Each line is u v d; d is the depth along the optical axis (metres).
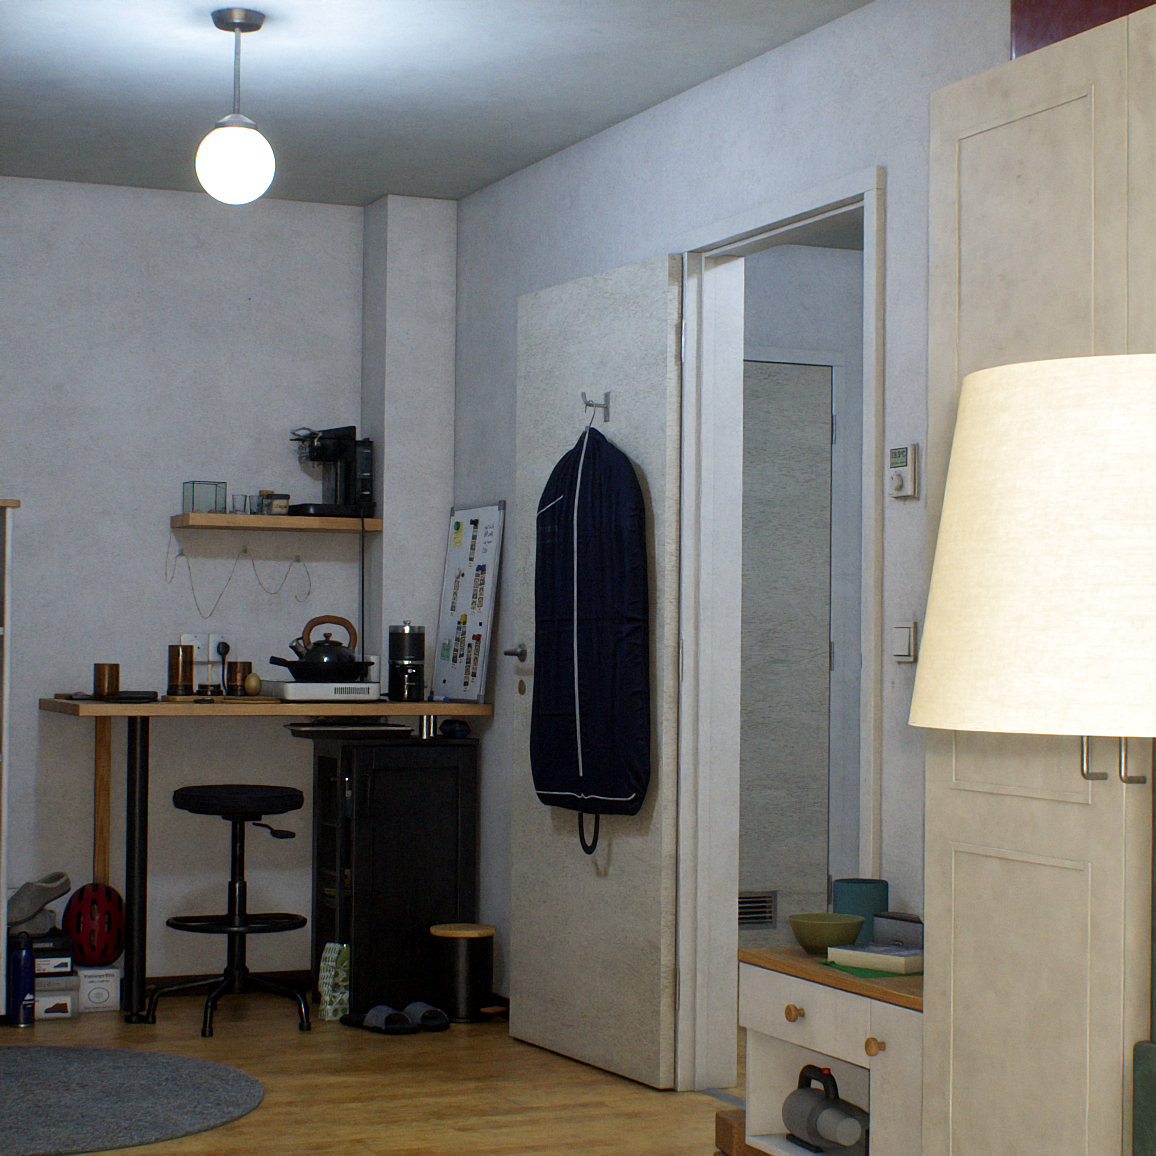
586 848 5.905
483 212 7.034
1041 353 3.294
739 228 5.443
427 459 7.183
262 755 7.202
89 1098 5.434
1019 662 1.233
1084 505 1.224
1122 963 3.095
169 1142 5.016
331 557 7.303
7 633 6.487
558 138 6.329
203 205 7.159
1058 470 1.237
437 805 6.848
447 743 6.877
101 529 7.015
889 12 4.875
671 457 5.687
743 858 7.842
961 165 3.494
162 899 7.068
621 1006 5.821
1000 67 3.402
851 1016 4.117
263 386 7.225
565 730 5.942
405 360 7.160
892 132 4.856
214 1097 5.466
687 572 5.684
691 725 5.681
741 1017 4.500
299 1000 6.485
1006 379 1.277
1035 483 1.246
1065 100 3.246
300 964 7.238
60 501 6.967
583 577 5.861
